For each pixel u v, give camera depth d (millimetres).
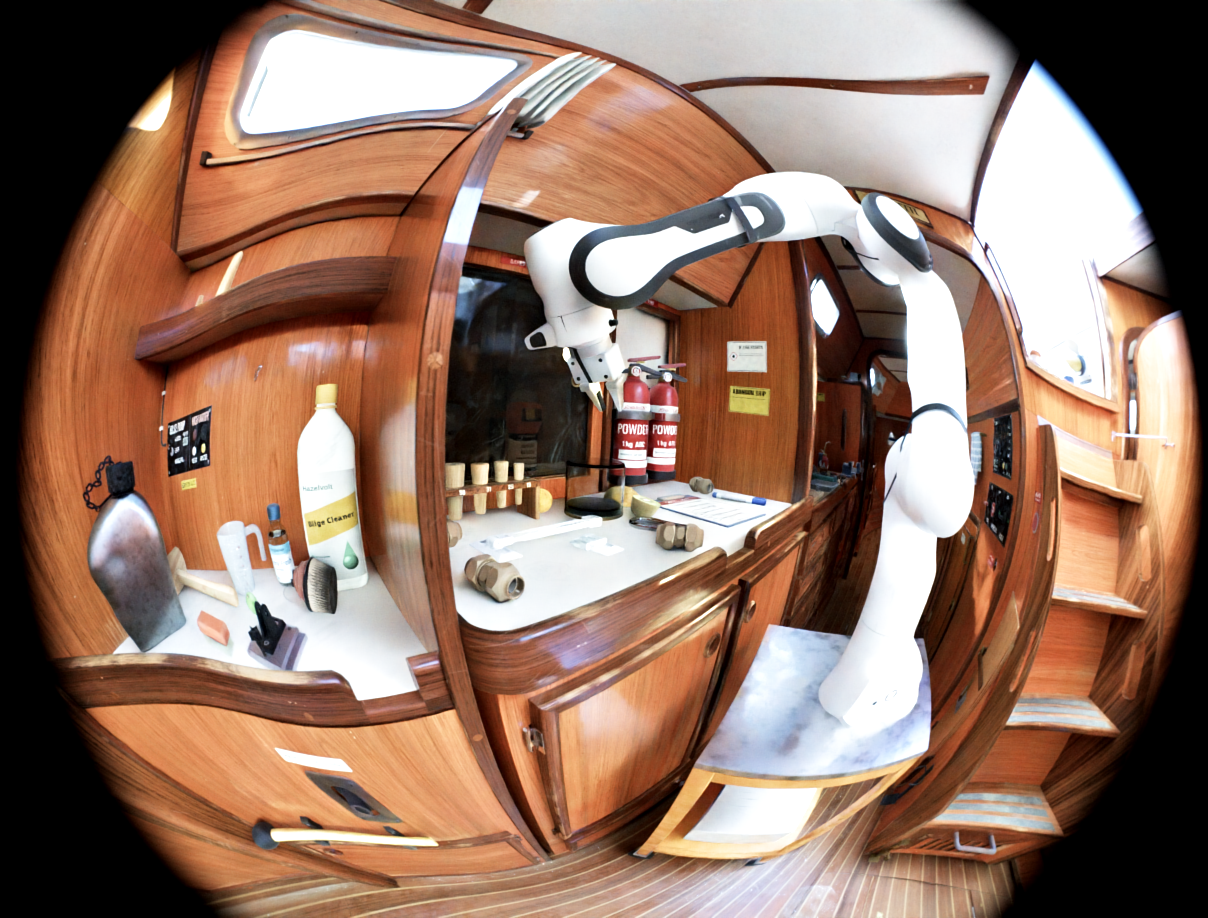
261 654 130
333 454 323
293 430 342
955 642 565
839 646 512
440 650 218
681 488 1026
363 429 397
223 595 141
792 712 371
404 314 248
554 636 274
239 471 258
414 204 309
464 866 162
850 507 1682
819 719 336
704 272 805
